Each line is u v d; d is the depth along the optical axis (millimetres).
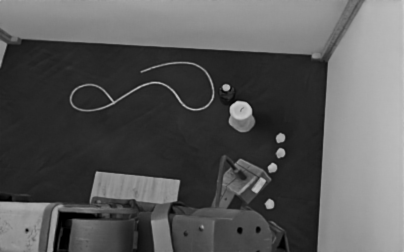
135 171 892
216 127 899
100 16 841
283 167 855
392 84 463
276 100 900
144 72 960
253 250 322
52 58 1001
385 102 481
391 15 494
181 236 326
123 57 978
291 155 860
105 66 977
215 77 934
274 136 877
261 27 809
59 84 978
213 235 298
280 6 716
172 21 827
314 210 822
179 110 921
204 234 305
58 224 362
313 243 804
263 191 846
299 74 911
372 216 484
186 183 870
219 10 756
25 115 964
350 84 670
